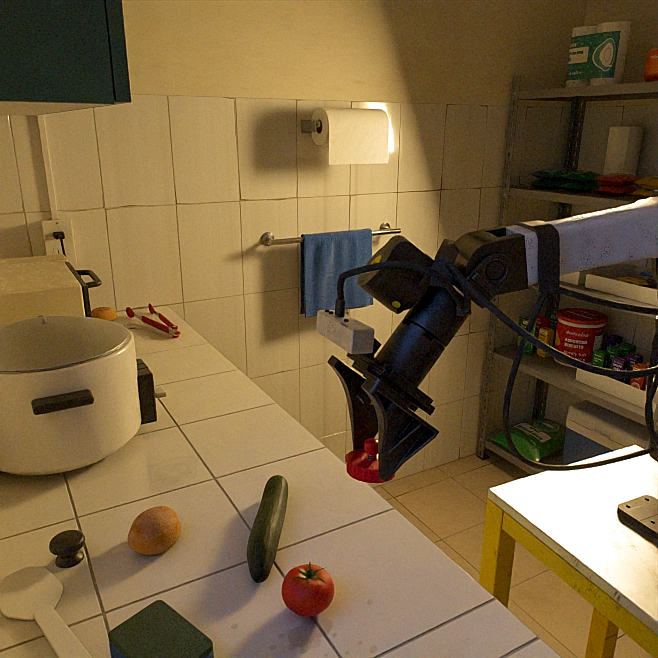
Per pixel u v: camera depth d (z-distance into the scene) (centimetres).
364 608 68.3
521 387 280.2
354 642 63.8
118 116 163.0
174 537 77.5
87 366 88.6
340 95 193.8
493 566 93.8
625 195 204.8
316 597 64.9
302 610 64.9
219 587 71.3
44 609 67.1
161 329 159.0
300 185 195.4
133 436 106.2
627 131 215.5
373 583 72.1
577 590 78.5
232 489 90.6
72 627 65.6
